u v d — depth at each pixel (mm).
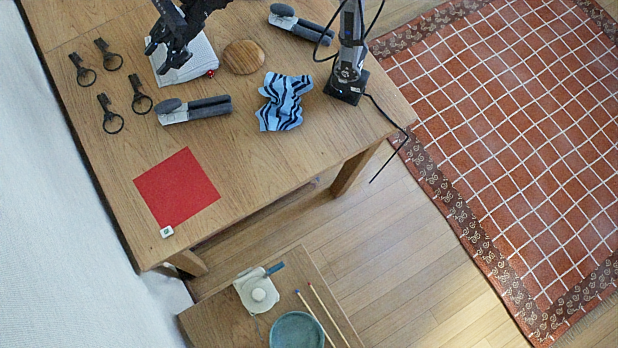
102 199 1013
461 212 1738
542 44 1992
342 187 1600
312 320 999
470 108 1880
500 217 1733
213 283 1658
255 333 1029
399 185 1777
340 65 910
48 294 467
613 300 1637
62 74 1068
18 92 757
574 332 1600
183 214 963
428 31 1999
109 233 905
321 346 968
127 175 989
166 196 975
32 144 692
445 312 1627
